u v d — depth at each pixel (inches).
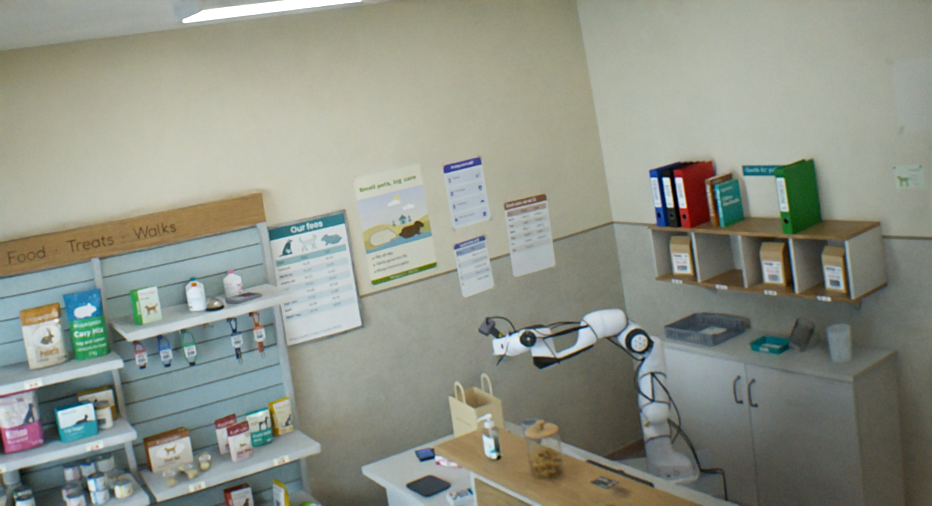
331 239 184.97
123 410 161.23
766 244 167.70
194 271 172.13
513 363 198.74
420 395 188.39
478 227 199.91
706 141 187.65
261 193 177.71
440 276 194.32
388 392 185.53
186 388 168.23
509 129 206.82
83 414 149.94
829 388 147.97
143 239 167.06
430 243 194.43
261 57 184.93
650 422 143.73
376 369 185.20
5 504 145.17
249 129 181.71
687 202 180.33
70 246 161.48
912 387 146.11
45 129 165.61
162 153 173.89
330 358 181.50
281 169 183.22
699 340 179.20
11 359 156.10
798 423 154.22
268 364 175.24
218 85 180.41
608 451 206.19
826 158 161.28
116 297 165.62
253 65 183.99
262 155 182.02
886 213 150.35
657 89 199.08
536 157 208.82
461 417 165.56
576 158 213.52
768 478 160.71
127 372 164.08
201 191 175.91
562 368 203.91
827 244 161.86
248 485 167.79
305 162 185.53
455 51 203.82
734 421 168.20
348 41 193.37
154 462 159.89
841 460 145.67
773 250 165.55
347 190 188.41
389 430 184.36
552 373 202.61
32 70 166.18
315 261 182.87
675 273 188.33
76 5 117.85
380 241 189.73
